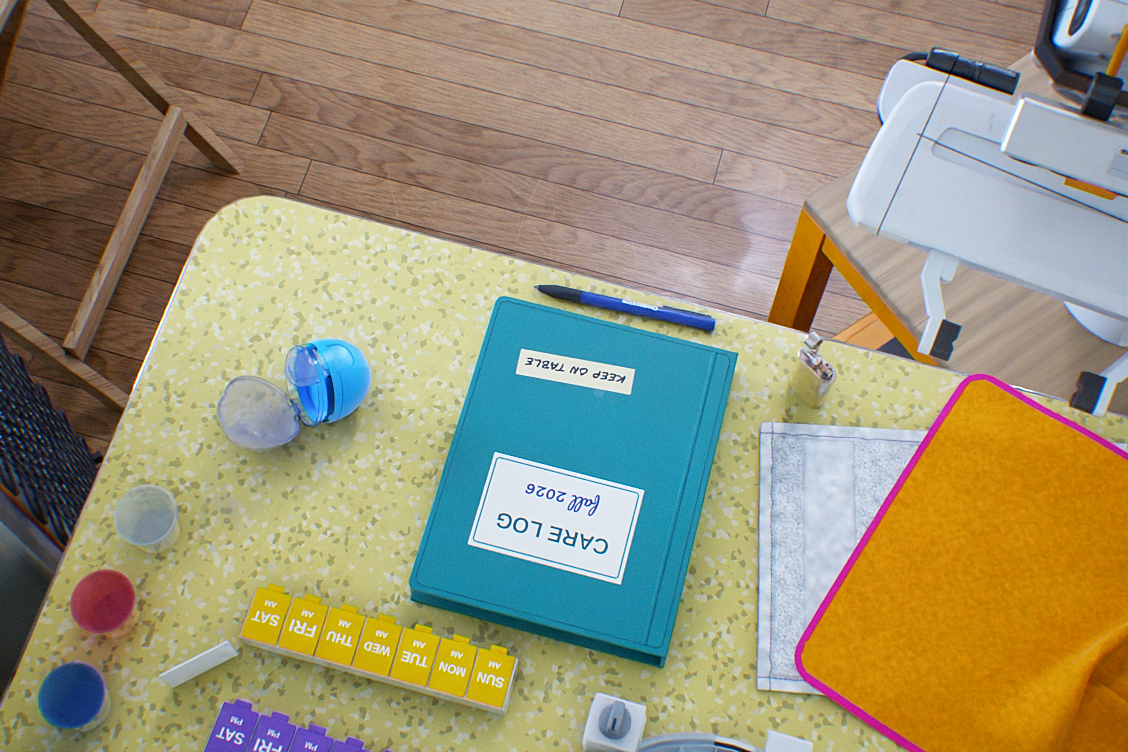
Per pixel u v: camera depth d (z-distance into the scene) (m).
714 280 2.007
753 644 1.068
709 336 1.161
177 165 2.080
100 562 1.094
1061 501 1.102
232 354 1.157
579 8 2.179
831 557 1.088
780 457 1.118
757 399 1.141
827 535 1.094
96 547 1.098
